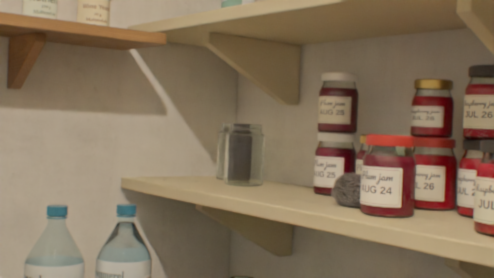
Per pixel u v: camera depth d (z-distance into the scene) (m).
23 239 1.268
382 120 1.210
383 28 1.109
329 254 1.303
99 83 1.347
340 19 1.039
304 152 1.368
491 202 0.768
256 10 1.040
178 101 1.457
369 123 1.234
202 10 1.485
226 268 1.548
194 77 1.479
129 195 1.395
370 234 0.844
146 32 1.213
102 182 1.358
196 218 1.494
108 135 1.362
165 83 1.436
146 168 1.416
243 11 1.066
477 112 0.932
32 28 1.093
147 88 1.411
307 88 1.367
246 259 1.507
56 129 1.298
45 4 1.134
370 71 1.235
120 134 1.378
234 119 1.547
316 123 1.343
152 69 1.416
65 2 1.300
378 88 1.219
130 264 1.200
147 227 1.422
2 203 1.243
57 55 1.294
